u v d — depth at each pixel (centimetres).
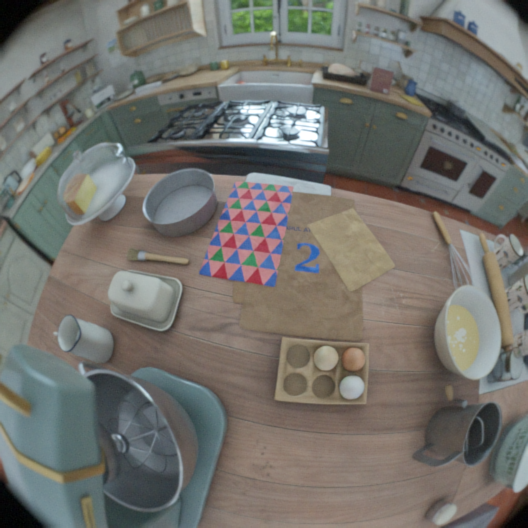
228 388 36.0
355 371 34.1
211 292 45.7
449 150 128.1
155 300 37.9
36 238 112.4
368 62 130.3
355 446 29.4
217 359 38.6
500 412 17.2
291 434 31.6
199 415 30.3
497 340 28.1
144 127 170.5
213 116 94.5
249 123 86.3
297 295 44.4
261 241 50.6
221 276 46.8
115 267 48.8
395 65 122.7
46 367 8.8
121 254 50.5
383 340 39.4
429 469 23.3
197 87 131.2
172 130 89.6
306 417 33.1
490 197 143.6
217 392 35.5
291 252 49.2
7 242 82.2
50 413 6.2
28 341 35.6
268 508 23.1
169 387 32.5
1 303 74.3
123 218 56.9
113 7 62.0
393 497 21.4
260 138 79.6
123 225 55.6
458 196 162.2
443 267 46.9
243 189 59.4
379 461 27.0
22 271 102.5
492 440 15.2
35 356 8.8
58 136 121.5
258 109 94.4
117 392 26.1
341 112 136.5
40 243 118.1
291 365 37.3
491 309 31.6
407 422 30.4
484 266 45.6
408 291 44.2
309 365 35.1
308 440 30.8
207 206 51.1
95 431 9.7
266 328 41.4
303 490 25.3
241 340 40.5
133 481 16.7
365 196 58.4
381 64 127.3
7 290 83.1
